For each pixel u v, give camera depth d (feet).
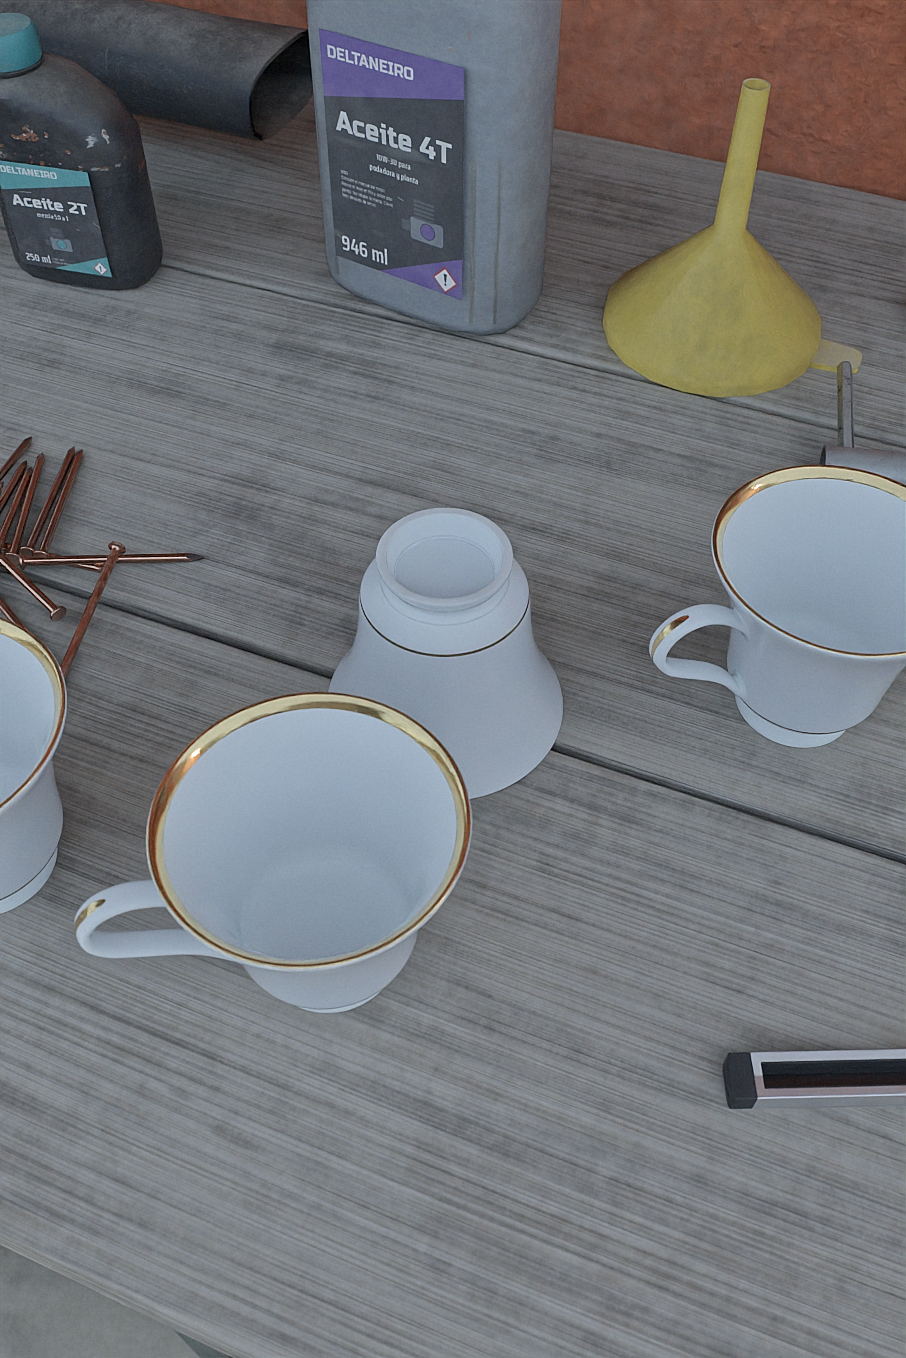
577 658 1.555
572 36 2.319
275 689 1.520
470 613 1.289
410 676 1.322
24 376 1.923
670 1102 1.192
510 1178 1.145
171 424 1.847
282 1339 1.054
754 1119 1.181
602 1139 1.169
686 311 1.875
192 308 2.041
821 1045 1.229
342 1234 1.111
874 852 1.394
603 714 1.499
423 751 1.157
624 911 1.327
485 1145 1.165
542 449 1.813
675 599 1.622
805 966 1.285
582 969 1.283
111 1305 3.561
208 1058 1.218
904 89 2.158
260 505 1.733
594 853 1.373
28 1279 3.603
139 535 1.693
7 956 1.287
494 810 1.409
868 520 1.410
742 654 1.385
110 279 2.042
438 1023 1.244
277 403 1.879
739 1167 1.152
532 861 1.366
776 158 2.345
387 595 1.310
